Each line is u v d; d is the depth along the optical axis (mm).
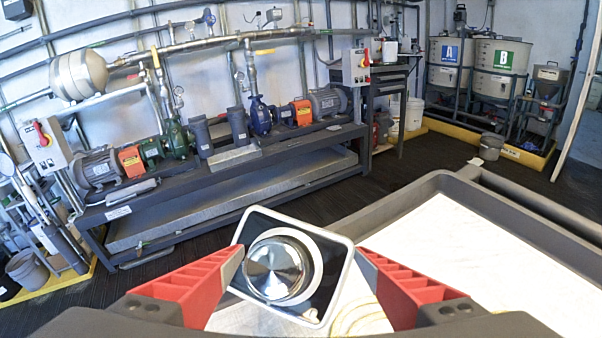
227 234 1510
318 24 1952
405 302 67
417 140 2545
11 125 1030
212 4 1478
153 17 1316
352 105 2049
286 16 1789
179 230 1417
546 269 226
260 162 1462
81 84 904
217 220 1493
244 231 143
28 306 897
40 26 908
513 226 295
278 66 1958
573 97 1645
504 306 205
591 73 1012
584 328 146
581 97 1133
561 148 1915
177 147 1333
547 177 1608
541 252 252
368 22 2156
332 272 128
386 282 85
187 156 1451
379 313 227
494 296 219
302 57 2023
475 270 258
